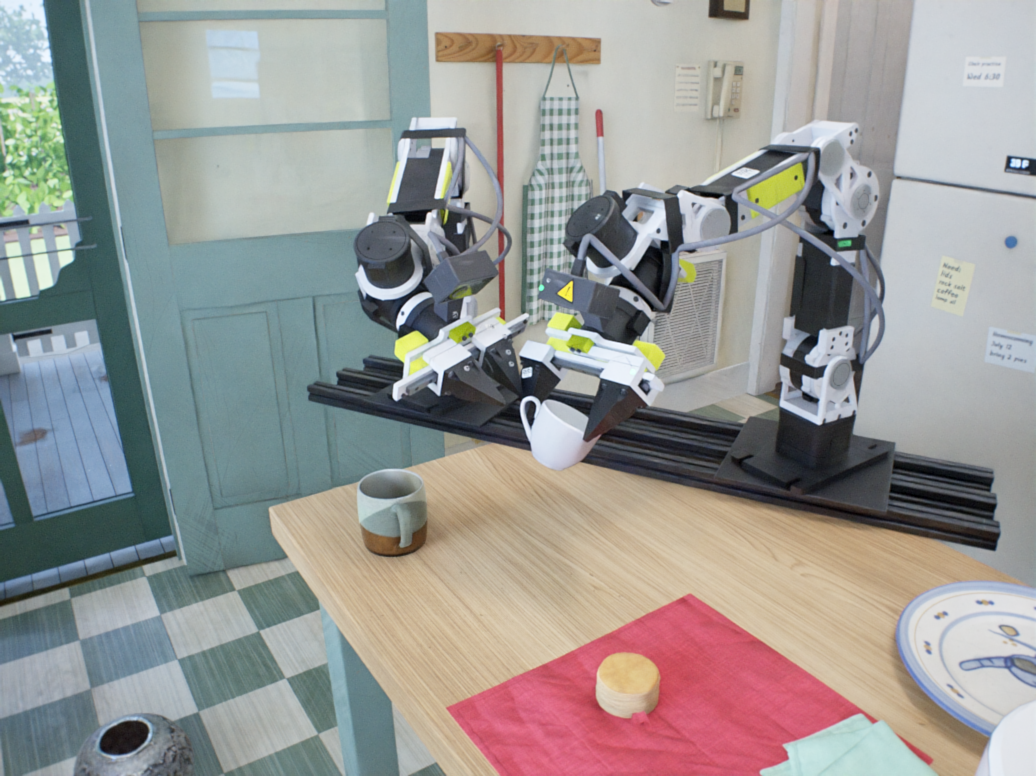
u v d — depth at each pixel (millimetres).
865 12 3518
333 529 1007
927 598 824
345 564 934
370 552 959
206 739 1788
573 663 774
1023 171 1868
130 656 2049
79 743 1753
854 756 626
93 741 1525
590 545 975
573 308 762
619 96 2858
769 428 1211
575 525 1019
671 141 3070
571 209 2847
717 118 3129
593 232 781
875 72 3685
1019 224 1909
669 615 844
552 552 961
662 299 836
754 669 762
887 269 2257
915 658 736
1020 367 1985
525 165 2722
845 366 1019
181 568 2443
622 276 839
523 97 2631
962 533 960
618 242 797
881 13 3578
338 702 1151
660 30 2868
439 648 796
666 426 1278
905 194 2156
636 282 789
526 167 2727
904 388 2294
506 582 903
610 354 794
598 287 752
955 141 1999
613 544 977
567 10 2618
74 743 1752
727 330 3628
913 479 1064
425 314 883
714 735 682
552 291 779
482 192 2659
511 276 2838
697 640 804
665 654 784
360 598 873
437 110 2470
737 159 3315
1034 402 1973
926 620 795
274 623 2201
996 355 2035
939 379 2192
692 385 3583
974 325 2070
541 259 2817
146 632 2146
